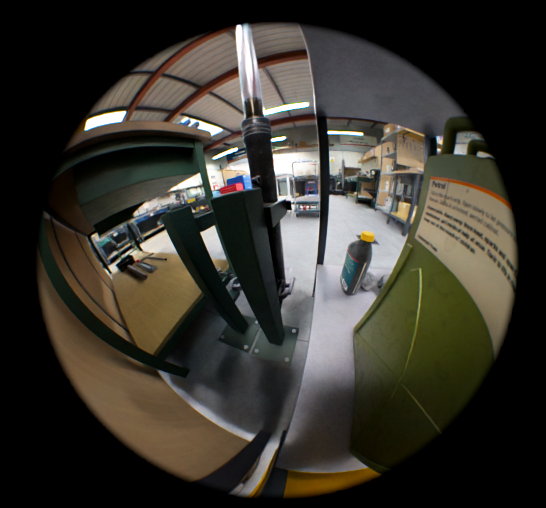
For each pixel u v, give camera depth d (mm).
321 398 161
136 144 124
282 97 1955
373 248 1004
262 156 188
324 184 361
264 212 196
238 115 2719
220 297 362
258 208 174
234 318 438
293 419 130
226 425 184
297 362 392
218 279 351
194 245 259
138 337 268
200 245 277
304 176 5740
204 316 610
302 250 1106
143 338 270
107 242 1733
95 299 197
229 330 530
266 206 202
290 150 5049
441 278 58
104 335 99
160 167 256
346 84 71
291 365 385
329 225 1604
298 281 785
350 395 150
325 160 311
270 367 385
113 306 368
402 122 117
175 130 194
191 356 409
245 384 328
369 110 133
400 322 110
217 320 588
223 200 142
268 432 173
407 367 68
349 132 3098
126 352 145
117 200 205
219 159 6110
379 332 154
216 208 152
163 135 181
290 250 1128
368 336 186
